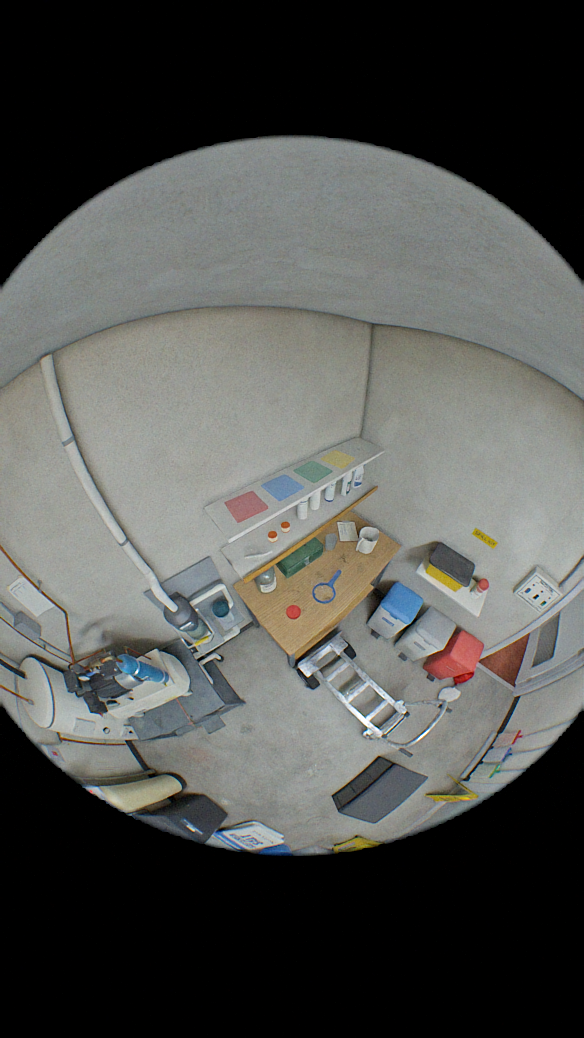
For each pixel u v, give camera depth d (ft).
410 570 5.632
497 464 2.860
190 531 3.256
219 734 3.505
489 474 3.062
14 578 1.116
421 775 1.360
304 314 2.593
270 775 2.484
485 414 2.713
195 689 3.278
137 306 0.985
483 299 0.594
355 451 4.536
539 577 2.311
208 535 3.554
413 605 5.134
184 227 0.266
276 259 0.719
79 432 1.540
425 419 3.737
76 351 1.099
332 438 4.529
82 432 1.568
